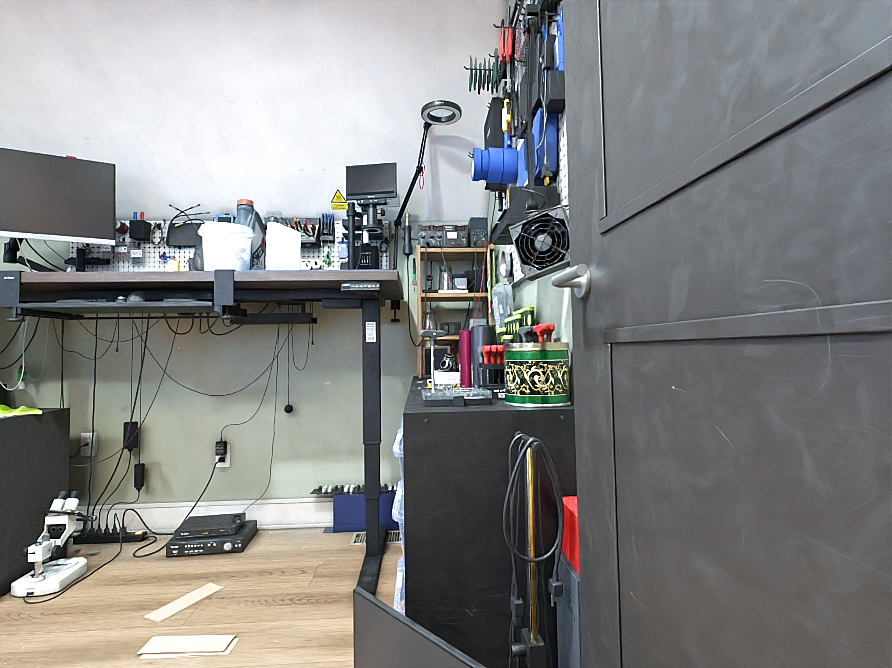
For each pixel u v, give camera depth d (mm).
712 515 456
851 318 311
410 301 2532
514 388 1066
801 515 356
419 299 2235
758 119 394
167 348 2443
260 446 2444
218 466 2421
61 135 2168
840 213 323
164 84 2051
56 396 2397
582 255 766
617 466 652
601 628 708
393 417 2493
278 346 2478
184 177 2330
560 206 962
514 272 1740
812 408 346
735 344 423
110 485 2390
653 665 565
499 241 1340
